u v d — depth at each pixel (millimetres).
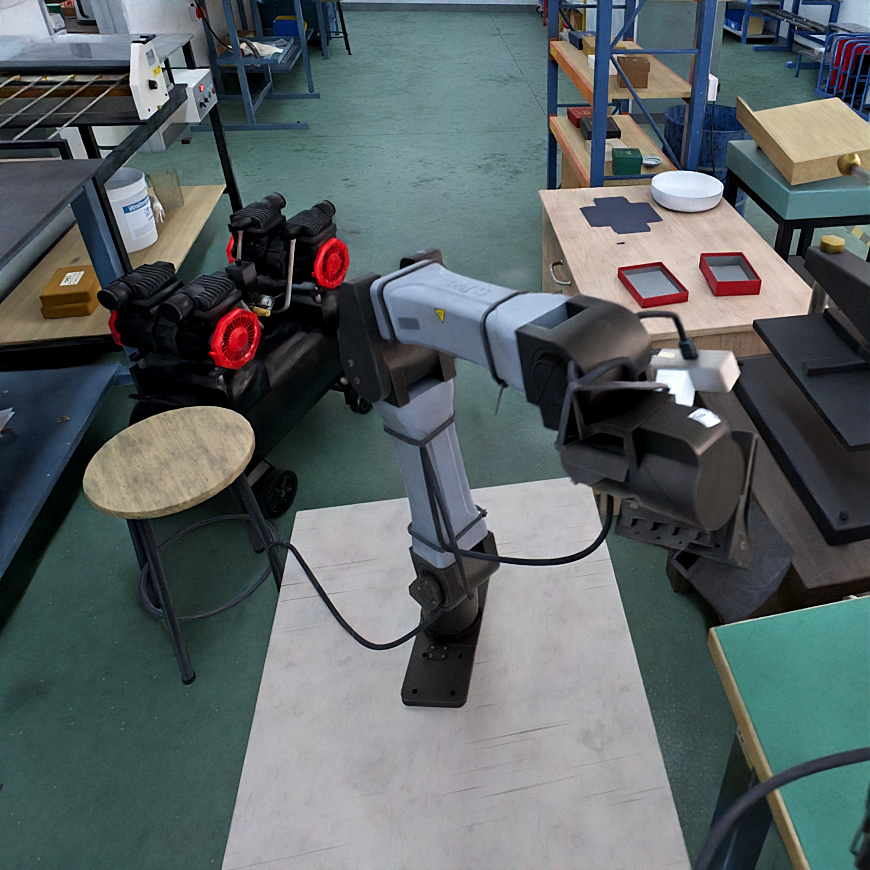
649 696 1518
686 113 2767
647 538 546
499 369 502
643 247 2022
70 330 2262
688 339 554
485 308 505
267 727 706
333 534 914
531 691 749
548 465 2100
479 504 968
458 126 4880
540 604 839
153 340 1622
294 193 3754
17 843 1244
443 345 548
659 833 643
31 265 2629
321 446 2126
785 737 680
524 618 823
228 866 608
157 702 1461
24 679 1490
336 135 4598
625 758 696
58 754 1369
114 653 1547
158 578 1369
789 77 6639
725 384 542
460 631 784
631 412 456
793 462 1177
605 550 911
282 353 1892
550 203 2266
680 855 629
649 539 544
